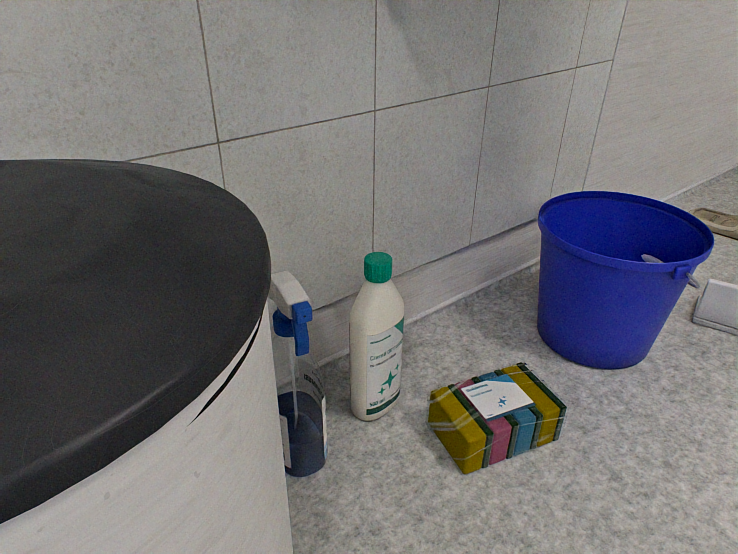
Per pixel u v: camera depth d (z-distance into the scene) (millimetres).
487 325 919
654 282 721
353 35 603
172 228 266
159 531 221
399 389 753
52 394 183
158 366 201
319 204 672
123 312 213
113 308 213
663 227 851
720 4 1082
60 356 193
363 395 710
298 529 605
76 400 184
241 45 532
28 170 306
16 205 265
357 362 686
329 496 640
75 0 439
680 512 630
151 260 240
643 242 881
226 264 256
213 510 248
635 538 602
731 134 1395
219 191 334
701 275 1059
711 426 739
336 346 815
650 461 689
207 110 538
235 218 300
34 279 214
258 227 299
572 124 935
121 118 494
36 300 206
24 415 176
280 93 578
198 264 249
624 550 591
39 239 239
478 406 676
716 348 876
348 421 737
